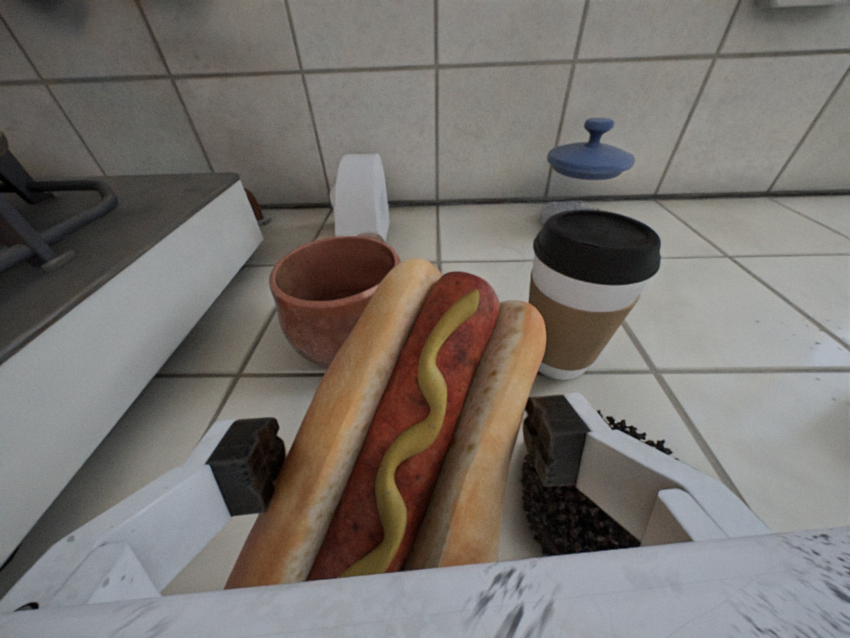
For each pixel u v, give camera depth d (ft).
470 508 0.250
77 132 1.377
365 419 0.272
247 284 1.102
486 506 0.260
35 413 0.513
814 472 0.593
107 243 0.705
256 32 1.152
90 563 0.173
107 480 0.622
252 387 0.777
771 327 0.872
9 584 0.506
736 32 1.133
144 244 0.699
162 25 1.143
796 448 0.627
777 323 0.882
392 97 1.274
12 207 0.574
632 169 1.438
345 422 0.261
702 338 0.850
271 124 1.342
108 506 0.587
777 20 1.111
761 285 1.009
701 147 1.376
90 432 0.594
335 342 0.685
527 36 1.148
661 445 0.595
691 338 0.851
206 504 0.239
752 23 1.117
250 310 0.996
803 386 0.730
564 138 1.360
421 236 1.320
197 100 1.290
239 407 0.736
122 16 1.129
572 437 0.253
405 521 0.238
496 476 0.267
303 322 0.666
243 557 0.269
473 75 1.224
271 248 1.283
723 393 0.723
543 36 1.148
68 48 1.189
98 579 0.166
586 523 0.544
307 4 1.102
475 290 0.271
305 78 1.239
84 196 0.928
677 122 1.316
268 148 1.403
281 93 1.271
